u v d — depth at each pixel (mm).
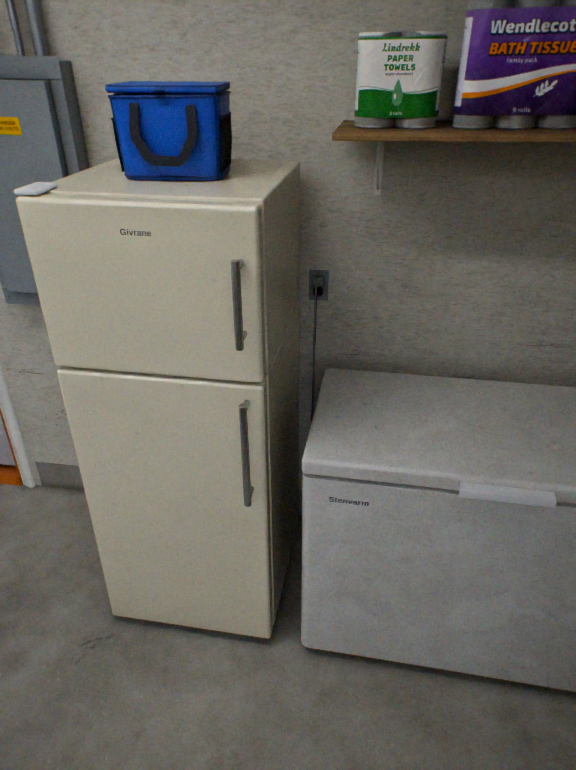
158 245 1381
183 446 1676
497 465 1581
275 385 1710
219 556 1878
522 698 1903
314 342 2091
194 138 1454
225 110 1518
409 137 1497
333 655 2036
